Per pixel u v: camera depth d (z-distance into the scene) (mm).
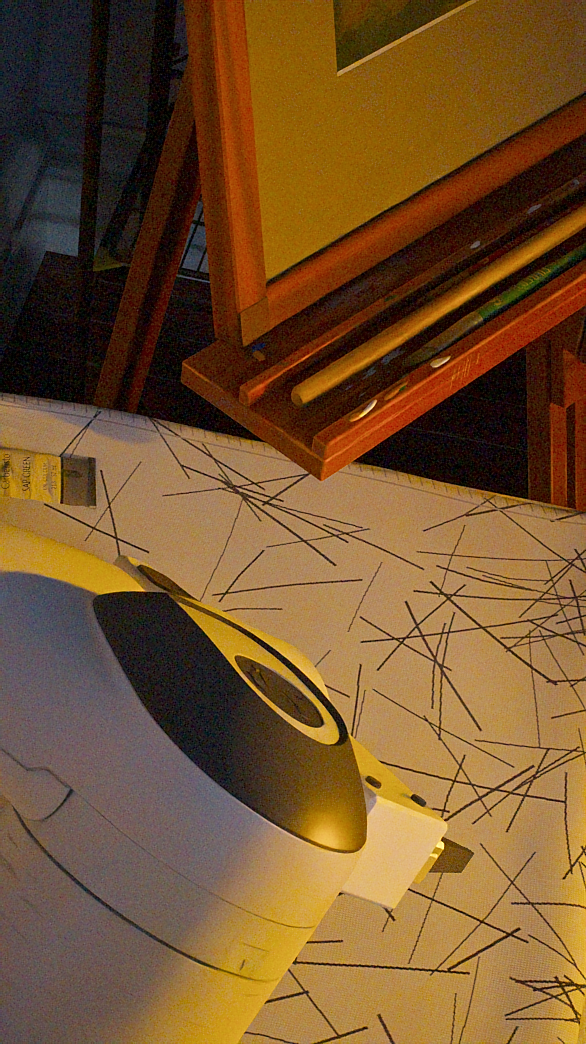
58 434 1496
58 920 741
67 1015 741
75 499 1455
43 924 742
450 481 2660
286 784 742
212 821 733
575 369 1789
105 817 739
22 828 757
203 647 763
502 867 1306
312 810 746
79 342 2436
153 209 2022
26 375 2705
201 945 741
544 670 1405
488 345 1523
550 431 1823
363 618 1419
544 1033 1235
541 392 1811
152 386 2714
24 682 757
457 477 2666
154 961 739
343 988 1243
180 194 2005
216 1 1385
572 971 1263
